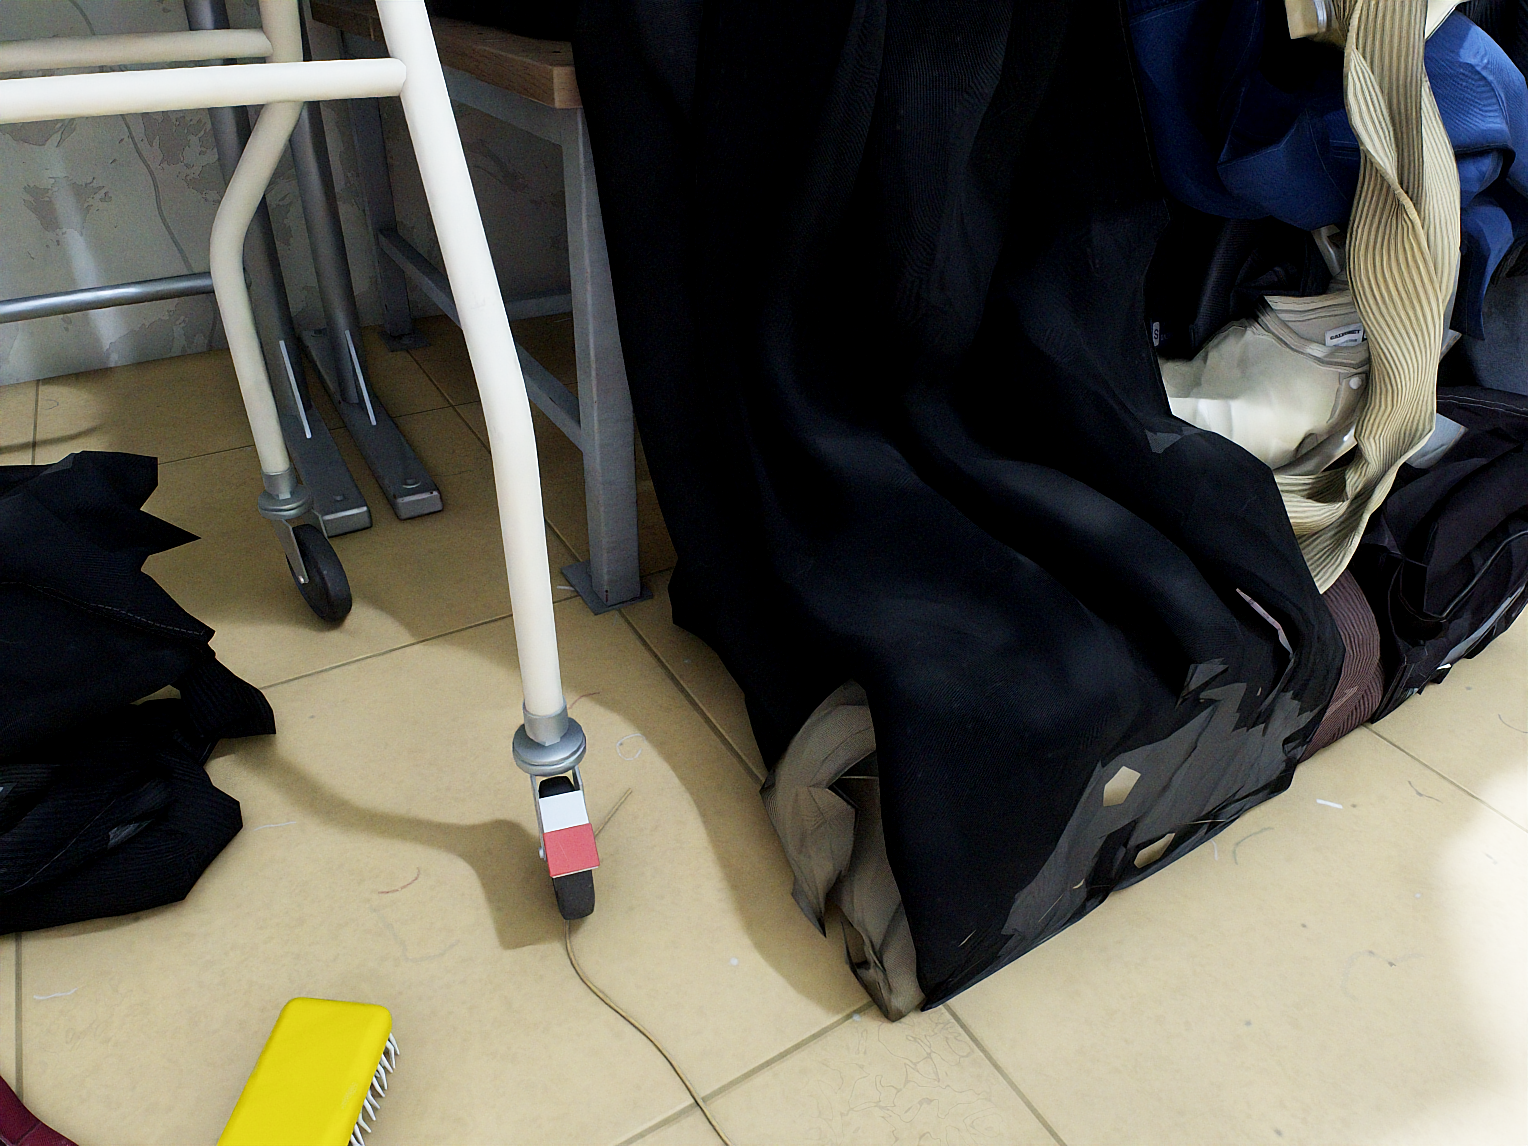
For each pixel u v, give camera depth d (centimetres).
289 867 52.6
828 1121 42.5
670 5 44.9
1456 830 58.5
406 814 56.2
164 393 104.0
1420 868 55.8
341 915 50.2
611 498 68.7
